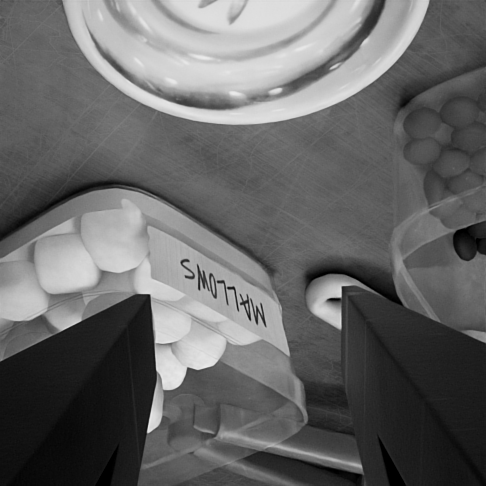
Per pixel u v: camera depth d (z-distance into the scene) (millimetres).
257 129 365
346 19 312
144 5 306
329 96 321
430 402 80
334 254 427
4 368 91
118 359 99
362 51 313
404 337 95
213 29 316
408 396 85
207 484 603
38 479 75
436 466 78
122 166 378
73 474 84
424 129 356
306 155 378
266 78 326
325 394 523
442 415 77
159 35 314
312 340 481
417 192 398
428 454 80
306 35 318
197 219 404
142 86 315
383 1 303
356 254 428
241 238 416
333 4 309
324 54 320
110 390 96
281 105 325
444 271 441
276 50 322
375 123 366
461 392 82
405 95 355
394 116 363
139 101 318
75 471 85
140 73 314
